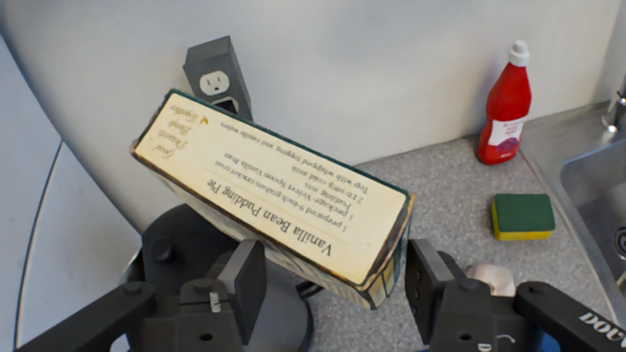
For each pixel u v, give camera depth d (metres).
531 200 0.495
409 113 0.575
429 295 0.095
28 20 0.305
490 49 0.509
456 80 0.543
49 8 0.308
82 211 0.409
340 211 0.110
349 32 0.450
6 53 0.272
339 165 0.117
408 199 0.109
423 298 0.102
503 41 0.501
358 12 0.430
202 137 0.132
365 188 0.112
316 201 0.113
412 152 0.631
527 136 0.616
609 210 0.662
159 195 0.586
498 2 0.448
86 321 0.063
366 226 0.107
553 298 0.074
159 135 0.137
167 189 0.580
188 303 0.078
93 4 0.330
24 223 0.282
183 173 0.126
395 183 0.593
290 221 0.112
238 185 0.120
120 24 0.362
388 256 0.105
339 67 0.486
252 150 0.125
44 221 0.320
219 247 0.299
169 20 0.379
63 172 0.381
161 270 0.289
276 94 0.497
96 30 0.355
